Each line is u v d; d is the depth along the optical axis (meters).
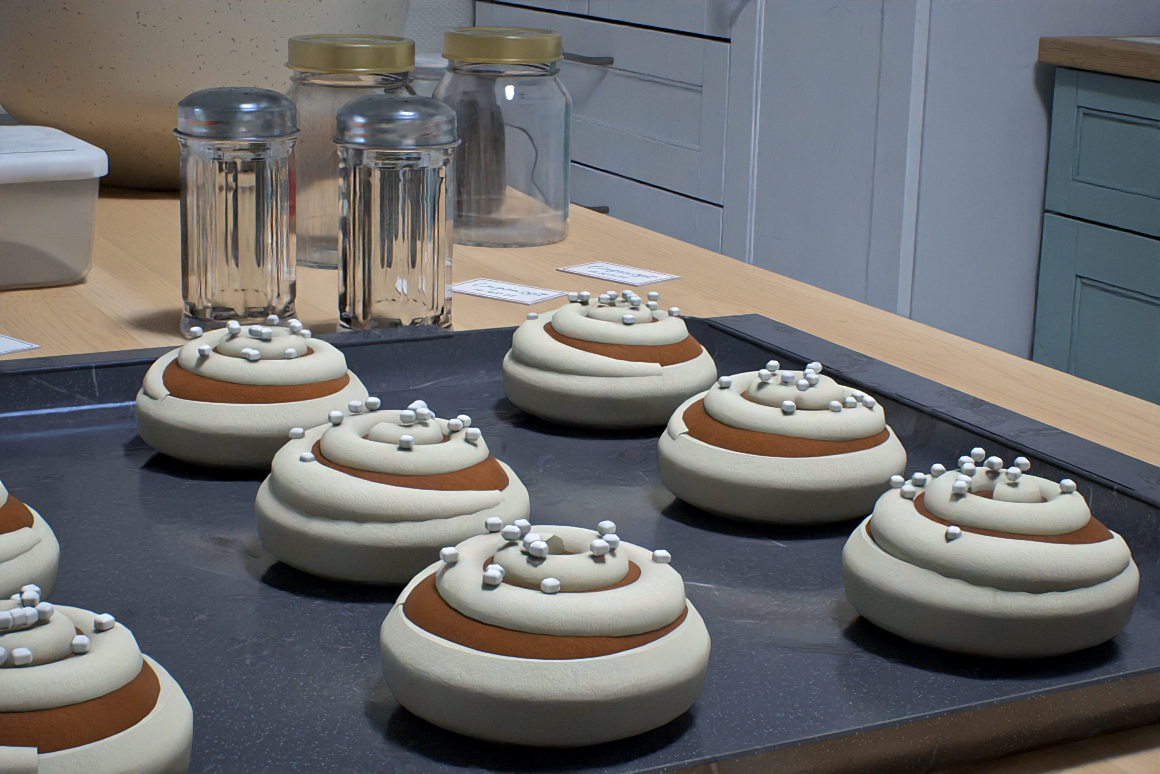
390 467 0.541
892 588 0.504
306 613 0.526
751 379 0.631
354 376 0.672
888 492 0.533
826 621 0.530
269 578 0.550
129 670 0.406
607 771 0.439
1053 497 0.522
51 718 0.388
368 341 0.753
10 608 0.416
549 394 0.694
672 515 0.614
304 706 0.468
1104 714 0.458
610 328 0.698
